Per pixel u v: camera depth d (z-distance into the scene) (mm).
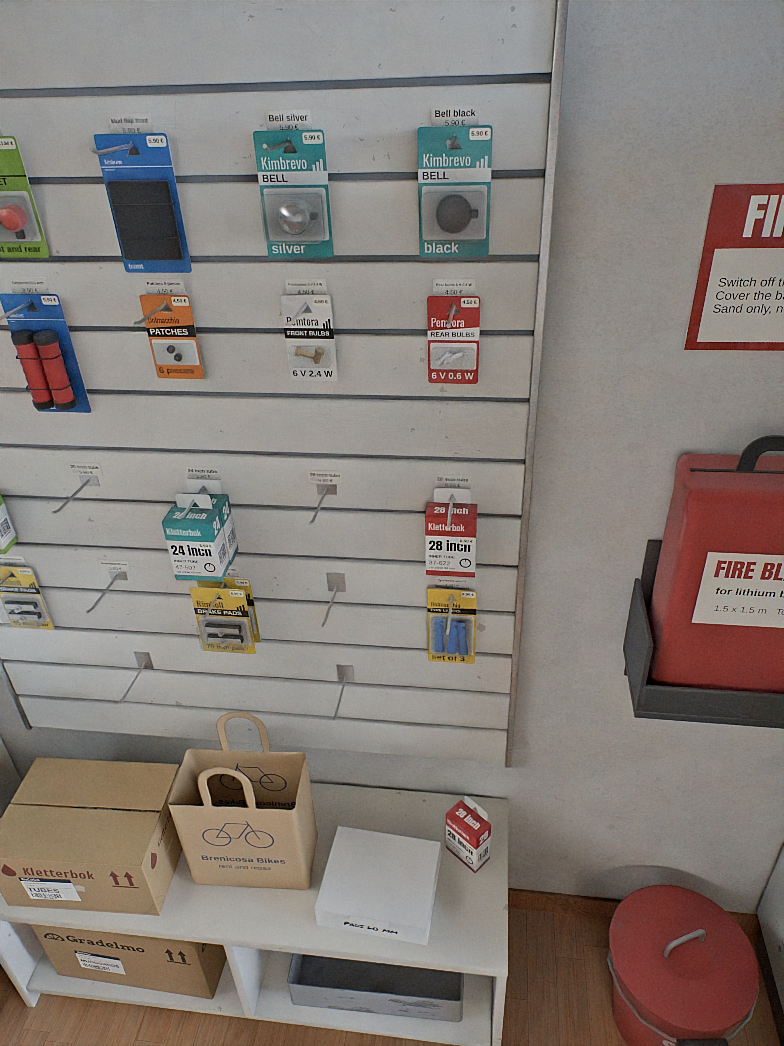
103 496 1304
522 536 1235
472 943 1402
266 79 919
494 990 1512
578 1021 1673
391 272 1028
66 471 1284
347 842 1515
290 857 1438
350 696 1503
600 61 892
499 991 1434
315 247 1012
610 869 1757
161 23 901
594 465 1184
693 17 858
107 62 932
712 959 1491
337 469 1213
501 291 1023
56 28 919
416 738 1547
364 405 1144
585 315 1057
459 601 1318
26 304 1097
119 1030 1697
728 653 1180
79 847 1409
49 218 1048
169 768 1543
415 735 1542
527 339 1055
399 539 1274
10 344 1164
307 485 1238
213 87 940
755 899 1747
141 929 1449
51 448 1271
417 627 1379
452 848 1535
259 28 891
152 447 1235
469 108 906
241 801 1554
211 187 997
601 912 1839
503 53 874
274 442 1200
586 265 1020
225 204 1007
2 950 1615
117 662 1535
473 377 1085
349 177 977
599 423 1144
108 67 935
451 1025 1605
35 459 1279
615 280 1026
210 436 1209
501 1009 1472
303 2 871
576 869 1774
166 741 1705
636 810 1629
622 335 1066
